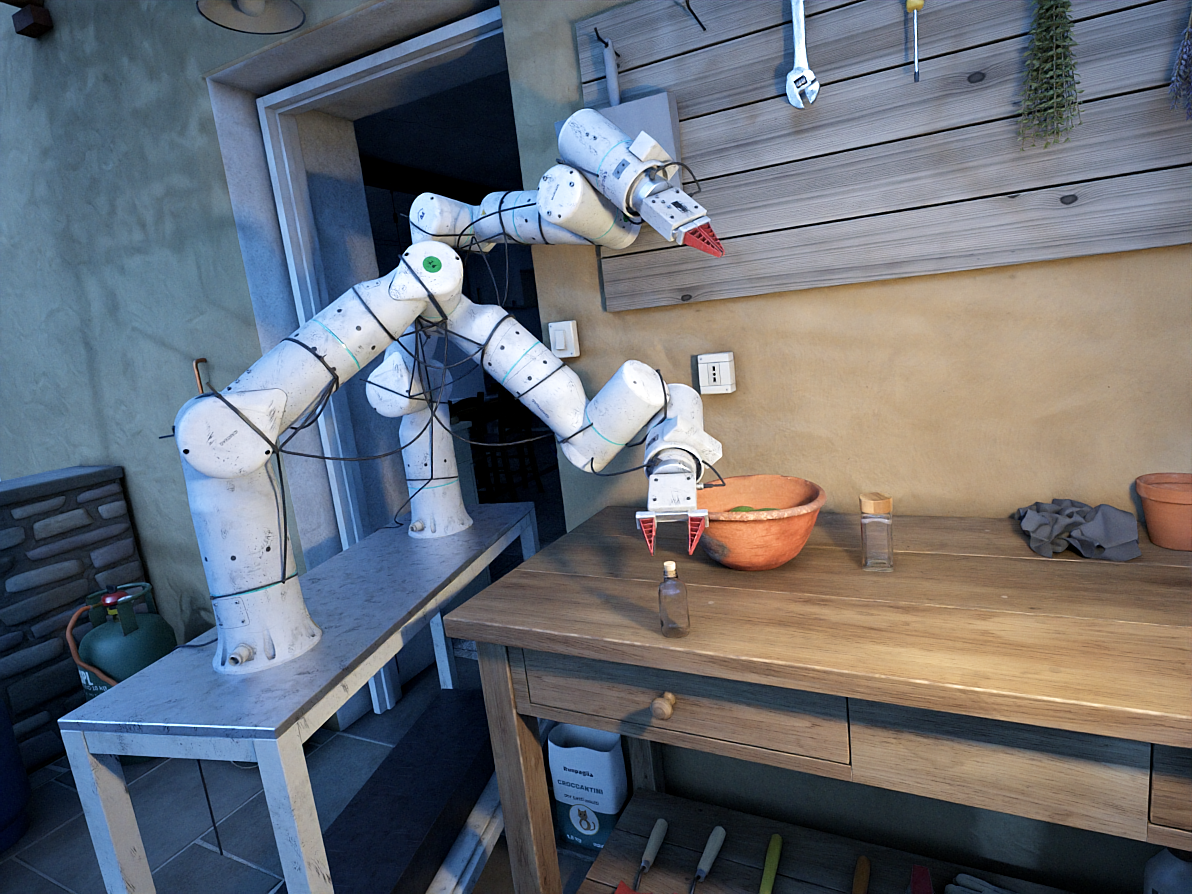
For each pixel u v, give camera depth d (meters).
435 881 1.281
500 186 5.492
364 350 1.001
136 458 2.378
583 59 1.319
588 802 1.554
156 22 1.861
